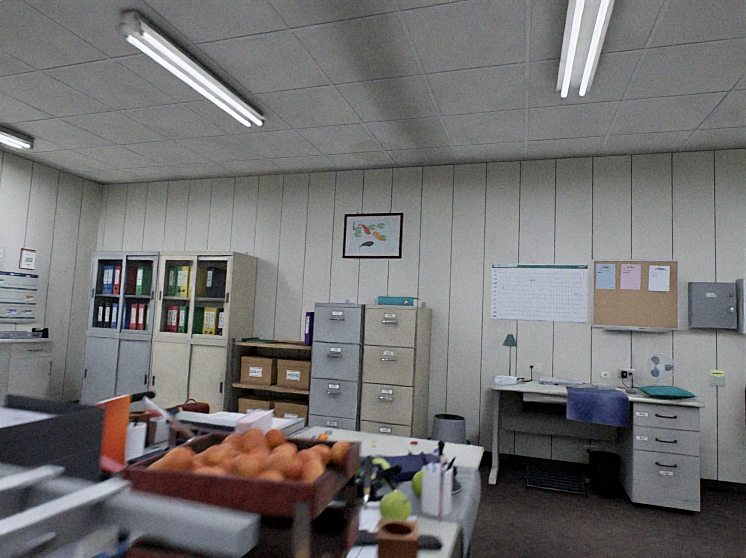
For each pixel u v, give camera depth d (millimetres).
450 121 3508
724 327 3610
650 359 3822
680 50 2486
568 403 3328
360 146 4105
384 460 1403
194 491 747
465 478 1355
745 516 3107
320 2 2243
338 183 4818
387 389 3831
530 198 4225
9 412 1025
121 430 1312
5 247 4715
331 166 4688
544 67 2716
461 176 4435
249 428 1061
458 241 4388
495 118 3421
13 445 816
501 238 4271
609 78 2800
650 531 2811
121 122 3812
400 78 2911
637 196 3960
